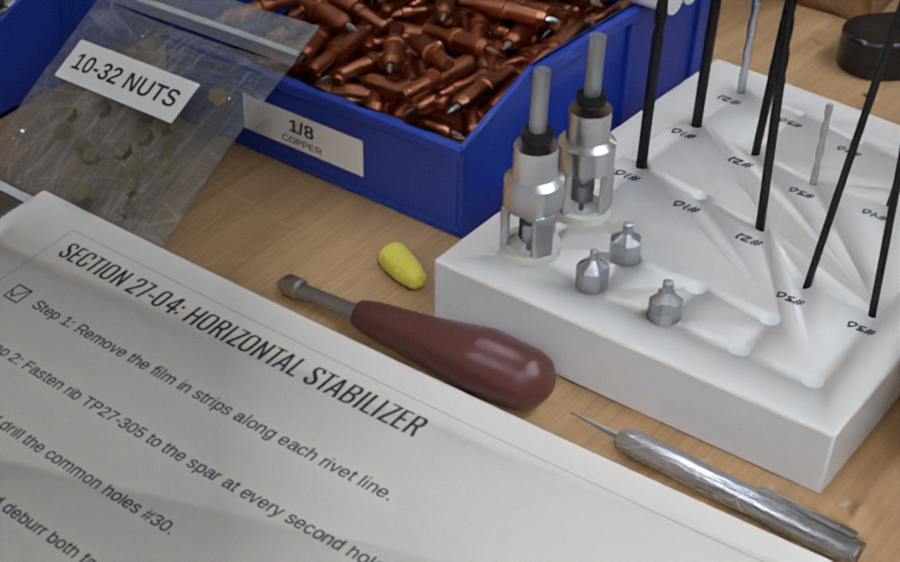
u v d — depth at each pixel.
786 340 0.551
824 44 0.794
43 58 0.638
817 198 0.624
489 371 0.527
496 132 0.597
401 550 0.462
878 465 0.556
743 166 0.633
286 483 0.474
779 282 0.576
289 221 0.605
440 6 0.656
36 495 0.447
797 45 0.788
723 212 0.605
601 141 0.559
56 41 0.640
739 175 0.627
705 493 0.525
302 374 0.513
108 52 0.592
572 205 0.592
